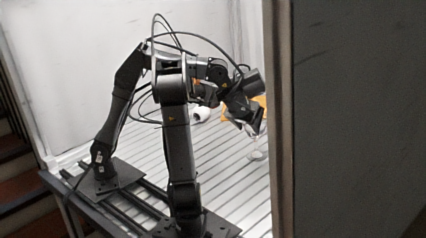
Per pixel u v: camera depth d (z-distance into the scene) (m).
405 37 0.646
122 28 1.553
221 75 1.067
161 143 1.496
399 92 0.693
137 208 1.157
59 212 2.245
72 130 1.518
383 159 0.721
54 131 1.465
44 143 1.405
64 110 1.474
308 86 0.476
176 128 0.909
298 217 0.553
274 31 0.449
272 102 0.490
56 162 1.413
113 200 1.204
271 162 0.536
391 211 0.861
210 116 1.664
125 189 1.214
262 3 0.440
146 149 1.477
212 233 0.970
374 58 0.588
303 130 0.497
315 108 0.501
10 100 2.271
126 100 1.110
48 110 1.428
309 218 0.576
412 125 0.802
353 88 0.564
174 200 0.933
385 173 0.750
